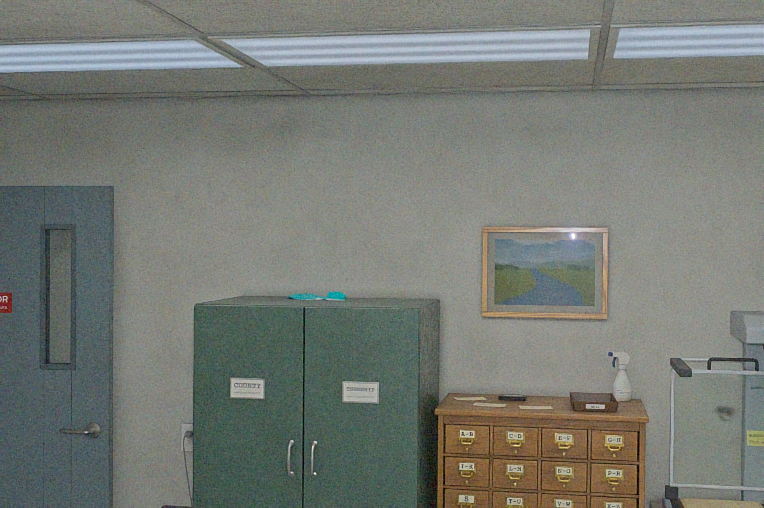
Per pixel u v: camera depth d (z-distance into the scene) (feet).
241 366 13.239
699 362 14.220
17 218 15.322
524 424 13.204
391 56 11.762
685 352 14.250
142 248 15.620
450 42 10.905
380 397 12.926
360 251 15.032
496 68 12.676
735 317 13.464
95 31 10.610
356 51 11.467
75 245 15.158
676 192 14.241
